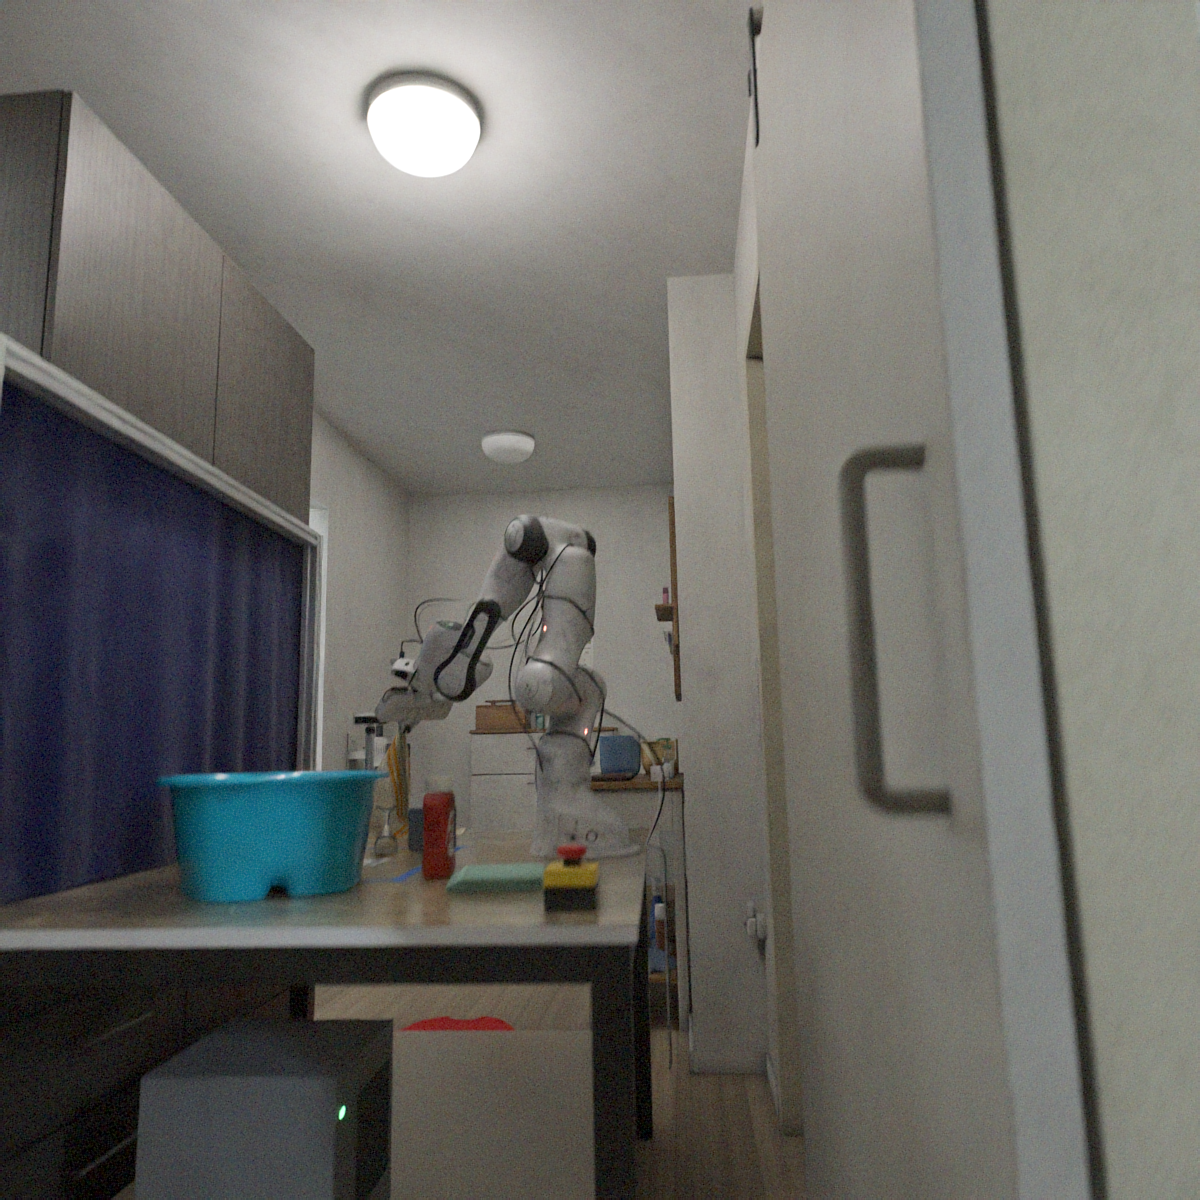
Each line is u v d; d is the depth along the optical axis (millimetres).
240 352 2250
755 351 2363
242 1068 1209
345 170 2330
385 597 4829
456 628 2052
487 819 4735
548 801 1736
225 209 2485
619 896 1235
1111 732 484
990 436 496
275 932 1060
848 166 750
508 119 2154
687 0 1821
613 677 5040
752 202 2153
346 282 2885
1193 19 544
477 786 4767
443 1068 1939
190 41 1898
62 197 1611
